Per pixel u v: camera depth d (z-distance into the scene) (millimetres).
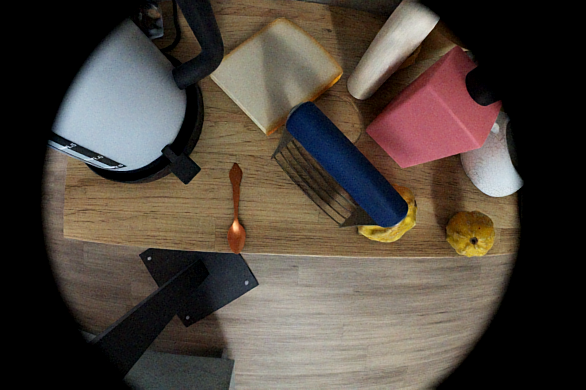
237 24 277
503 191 245
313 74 265
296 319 1177
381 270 1212
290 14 282
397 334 1215
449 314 1242
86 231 260
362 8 298
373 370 1203
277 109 265
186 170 230
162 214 268
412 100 184
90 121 137
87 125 138
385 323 1211
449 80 158
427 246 290
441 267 1239
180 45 271
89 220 261
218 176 273
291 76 264
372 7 293
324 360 1184
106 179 263
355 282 1201
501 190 245
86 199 261
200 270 1057
